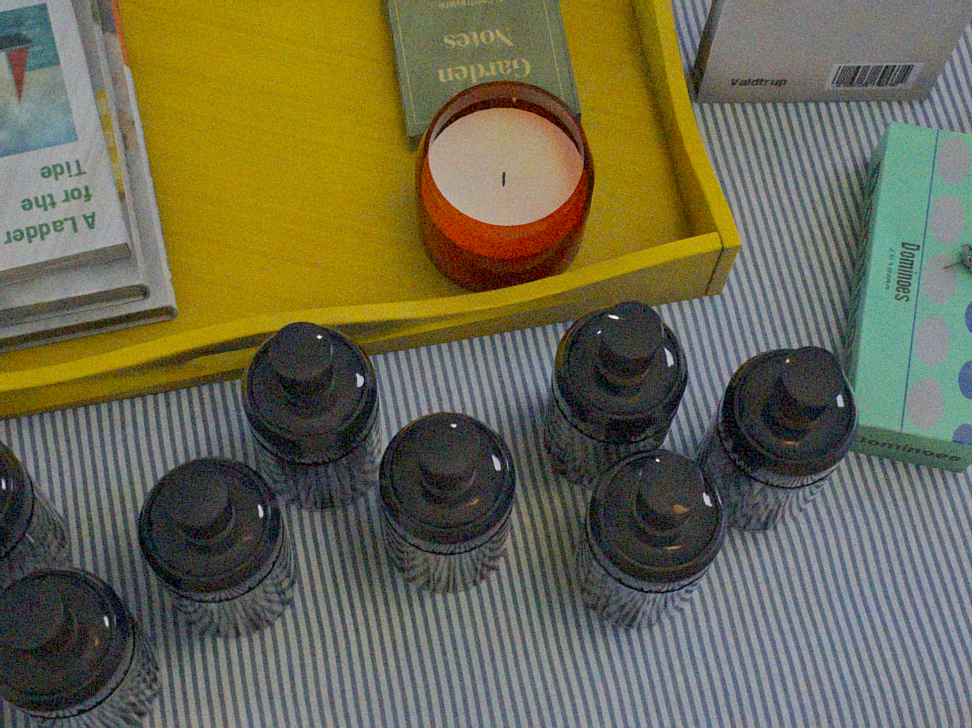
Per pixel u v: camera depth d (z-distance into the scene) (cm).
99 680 80.6
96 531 95.0
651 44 103.5
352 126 103.4
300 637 93.2
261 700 92.1
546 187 96.4
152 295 96.8
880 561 95.6
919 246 97.3
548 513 96.0
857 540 96.0
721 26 97.3
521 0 104.5
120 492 95.9
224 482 79.0
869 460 97.7
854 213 103.3
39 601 76.9
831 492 96.9
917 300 96.1
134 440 97.0
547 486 96.5
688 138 99.5
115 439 97.0
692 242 94.6
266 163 102.3
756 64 101.3
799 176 104.1
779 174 104.1
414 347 99.1
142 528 83.0
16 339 96.9
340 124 103.4
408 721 91.9
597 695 92.5
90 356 97.7
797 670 93.3
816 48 99.8
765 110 105.6
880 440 95.2
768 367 86.4
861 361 94.7
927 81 103.8
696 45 107.0
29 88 96.4
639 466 84.4
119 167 96.8
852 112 105.7
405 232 101.0
